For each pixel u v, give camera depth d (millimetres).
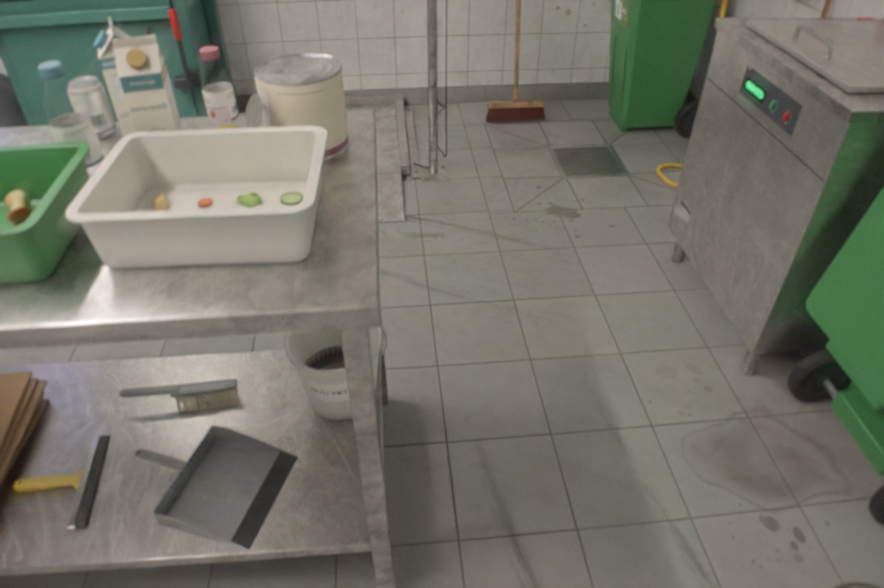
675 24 2918
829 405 1870
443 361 2021
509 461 1724
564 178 2956
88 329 827
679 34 2954
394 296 2274
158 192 1075
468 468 1707
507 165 3041
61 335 829
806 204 1564
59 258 921
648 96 3173
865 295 1469
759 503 1615
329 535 1307
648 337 2106
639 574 1472
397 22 3310
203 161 1063
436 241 2542
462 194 2828
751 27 1810
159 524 1319
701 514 1593
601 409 1866
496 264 2422
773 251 1719
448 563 1497
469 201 2781
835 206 1535
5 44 2595
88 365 1686
